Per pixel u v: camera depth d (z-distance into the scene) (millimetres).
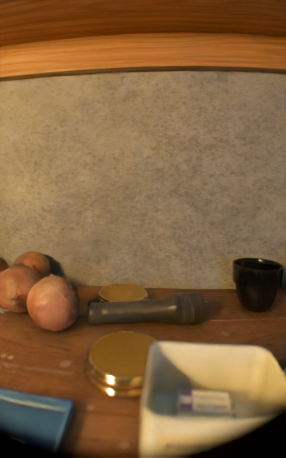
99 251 481
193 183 464
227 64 438
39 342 278
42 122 490
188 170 465
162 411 177
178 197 467
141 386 199
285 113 447
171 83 467
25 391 196
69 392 200
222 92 458
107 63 459
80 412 177
